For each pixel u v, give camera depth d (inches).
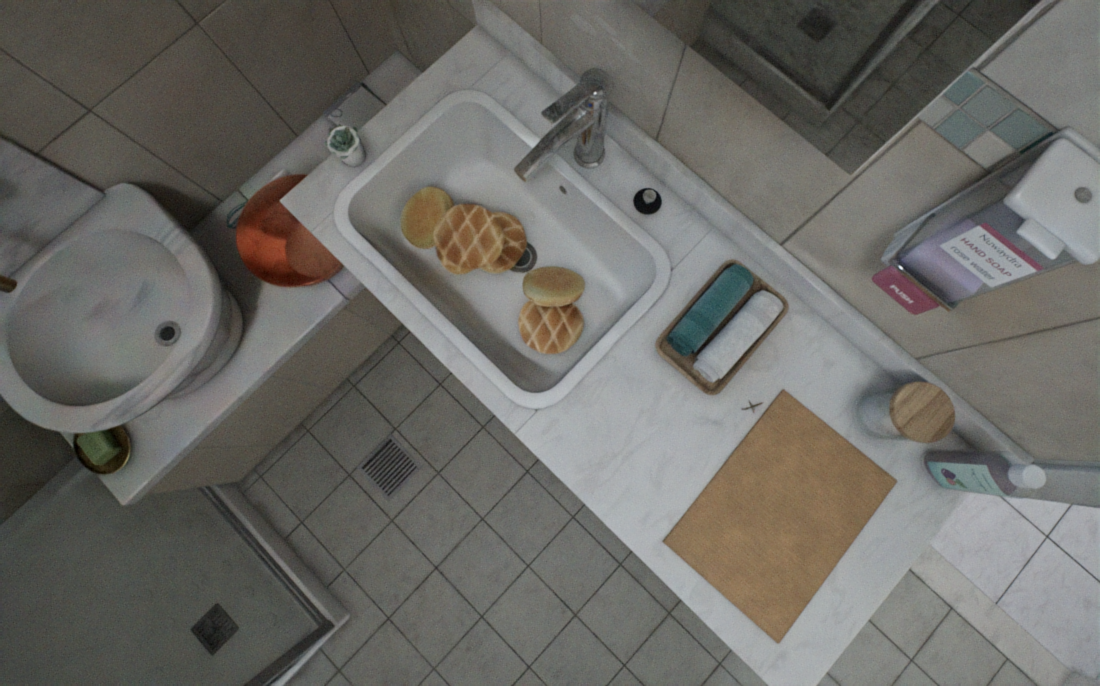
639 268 34.36
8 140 33.91
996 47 14.81
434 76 34.54
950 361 26.59
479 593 59.94
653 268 32.35
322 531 61.36
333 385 63.07
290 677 55.67
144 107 38.77
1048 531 60.59
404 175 35.18
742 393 30.51
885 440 29.94
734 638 28.10
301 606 55.82
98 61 34.54
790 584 28.42
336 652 58.94
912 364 28.36
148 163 42.05
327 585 60.27
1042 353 21.87
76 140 36.92
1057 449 25.67
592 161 32.69
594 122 28.60
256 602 58.13
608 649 58.78
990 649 58.36
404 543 61.02
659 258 31.74
